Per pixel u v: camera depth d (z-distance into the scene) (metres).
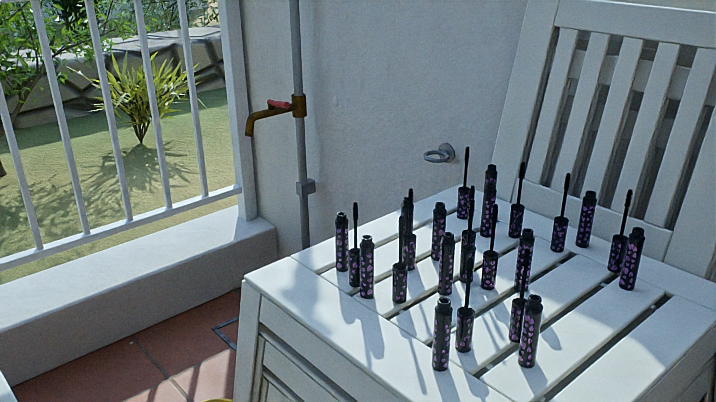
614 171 0.851
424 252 0.807
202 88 3.611
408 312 0.688
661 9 0.761
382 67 1.252
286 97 1.542
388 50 1.225
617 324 0.668
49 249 1.445
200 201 1.676
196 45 3.502
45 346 1.424
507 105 0.931
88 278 1.530
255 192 1.806
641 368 0.606
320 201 1.564
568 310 0.798
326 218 1.566
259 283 0.742
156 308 1.590
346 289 0.729
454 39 1.094
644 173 0.809
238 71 1.619
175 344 1.534
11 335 1.364
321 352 0.662
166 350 1.514
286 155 1.621
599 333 0.654
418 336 0.650
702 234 0.751
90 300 1.461
